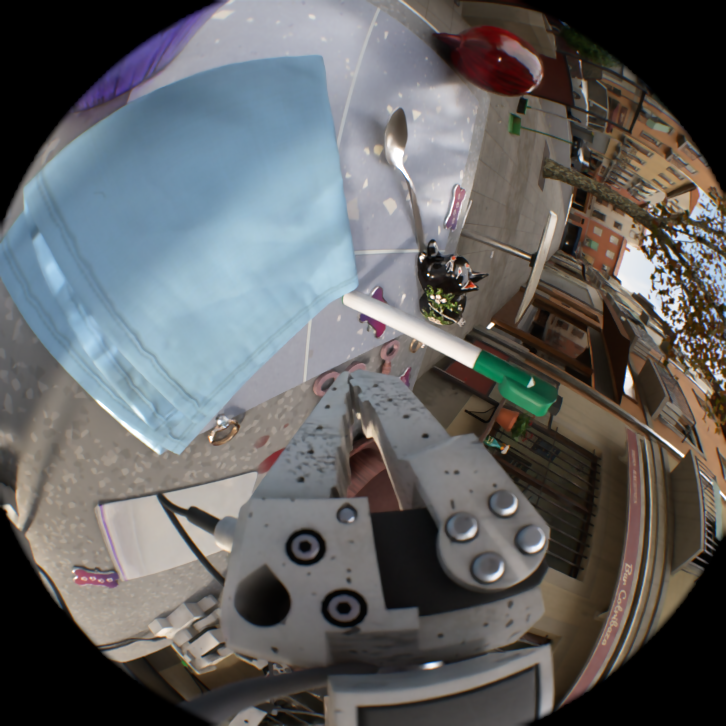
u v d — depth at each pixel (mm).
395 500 303
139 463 110
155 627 132
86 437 78
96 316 67
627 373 3978
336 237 146
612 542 1427
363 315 215
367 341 243
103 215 52
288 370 179
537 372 3340
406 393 96
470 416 2621
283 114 83
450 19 607
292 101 80
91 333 68
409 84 121
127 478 105
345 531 51
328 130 101
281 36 51
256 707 83
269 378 168
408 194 187
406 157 163
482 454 59
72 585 52
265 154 91
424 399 2731
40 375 51
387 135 133
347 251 155
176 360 106
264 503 56
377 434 98
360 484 308
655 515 1529
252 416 173
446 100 154
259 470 205
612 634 526
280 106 79
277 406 190
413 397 93
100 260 60
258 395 166
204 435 145
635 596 759
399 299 253
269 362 162
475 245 2573
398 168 158
